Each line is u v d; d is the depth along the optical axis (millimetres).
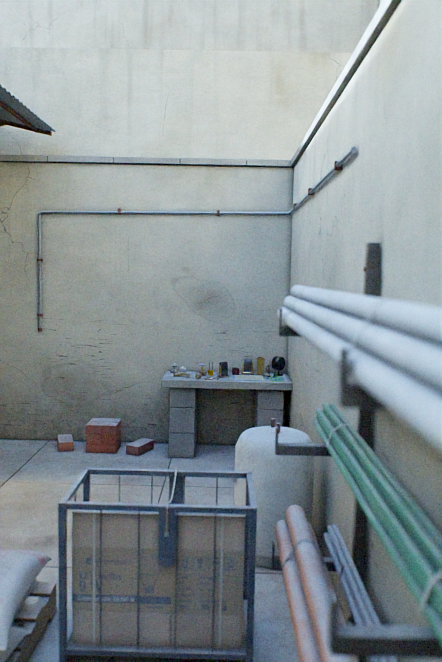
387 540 1317
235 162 4838
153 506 2121
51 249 4949
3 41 7133
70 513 3577
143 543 2168
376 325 1038
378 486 1537
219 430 5069
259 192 4886
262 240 4921
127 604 2190
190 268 4949
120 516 2160
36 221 4930
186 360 5019
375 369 856
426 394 660
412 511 1330
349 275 2584
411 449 1685
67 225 4930
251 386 4594
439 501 1459
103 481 4135
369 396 963
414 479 1652
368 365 896
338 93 2873
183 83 4962
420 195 1657
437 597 1025
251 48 7104
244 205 4897
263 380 4653
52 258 4956
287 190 4882
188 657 2171
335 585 2729
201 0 7062
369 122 2278
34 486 4008
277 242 4921
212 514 2168
